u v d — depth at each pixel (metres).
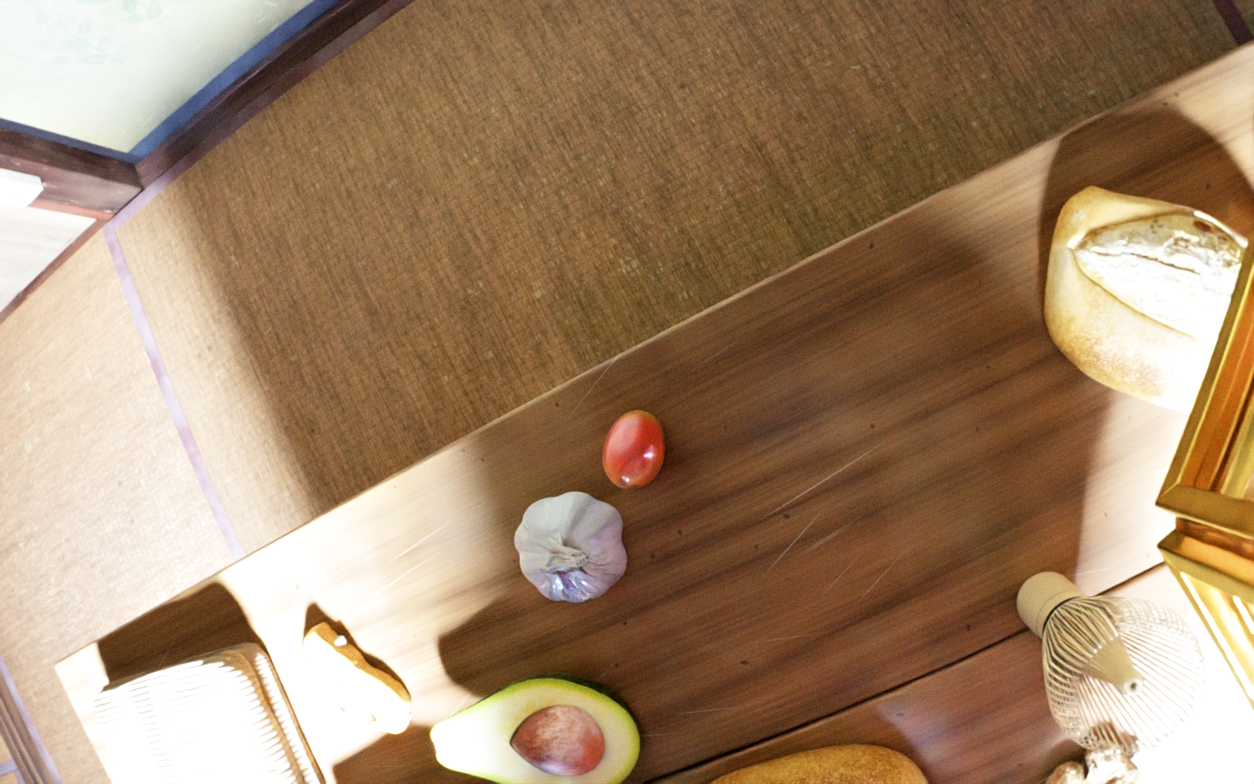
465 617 0.379
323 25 1.129
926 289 0.320
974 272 0.315
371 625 0.391
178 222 1.214
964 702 0.330
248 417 1.208
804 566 0.341
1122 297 0.266
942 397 0.322
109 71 0.980
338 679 0.390
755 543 0.345
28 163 0.984
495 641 0.376
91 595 1.331
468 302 1.108
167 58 1.028
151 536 1.279
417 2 1.091
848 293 0.328
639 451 0.323
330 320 1.160
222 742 0.375
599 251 1.061
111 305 1.263
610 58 1.035
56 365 1.307
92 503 1.309
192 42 1.027
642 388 0.350
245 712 0.375
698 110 1.015
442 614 0.381
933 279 0.319
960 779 0.333
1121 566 0.310
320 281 1.159
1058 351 0.310
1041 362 0.312
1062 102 0.909
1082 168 0.300
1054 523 0.315
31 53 0.856
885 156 0.968
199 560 1.257
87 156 1.113
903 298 0.323
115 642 0.437
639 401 0.351
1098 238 0.273
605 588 0.334
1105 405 0.307
